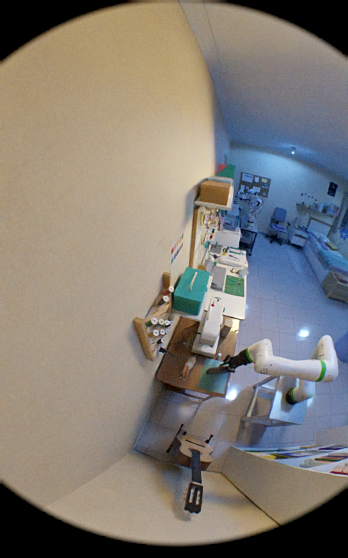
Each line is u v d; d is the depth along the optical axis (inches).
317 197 124.47
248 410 44.36
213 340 36.82
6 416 3.03
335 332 71.12
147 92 8.21
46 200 5.71
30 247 5.58
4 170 3.00
